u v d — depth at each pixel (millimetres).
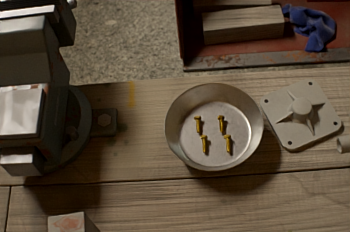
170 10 1934
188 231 683
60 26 776
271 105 763
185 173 729
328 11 1829
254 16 1738
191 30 1847
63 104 756
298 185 699
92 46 1883
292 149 722
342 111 753
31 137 652
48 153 684
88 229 595
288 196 693
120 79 1788
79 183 743
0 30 673
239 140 733
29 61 688
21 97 674
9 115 661
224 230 678
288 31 1798
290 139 730
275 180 707
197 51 1793
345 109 754
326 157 716
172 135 735
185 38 1830
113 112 780
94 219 706
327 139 731
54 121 706
